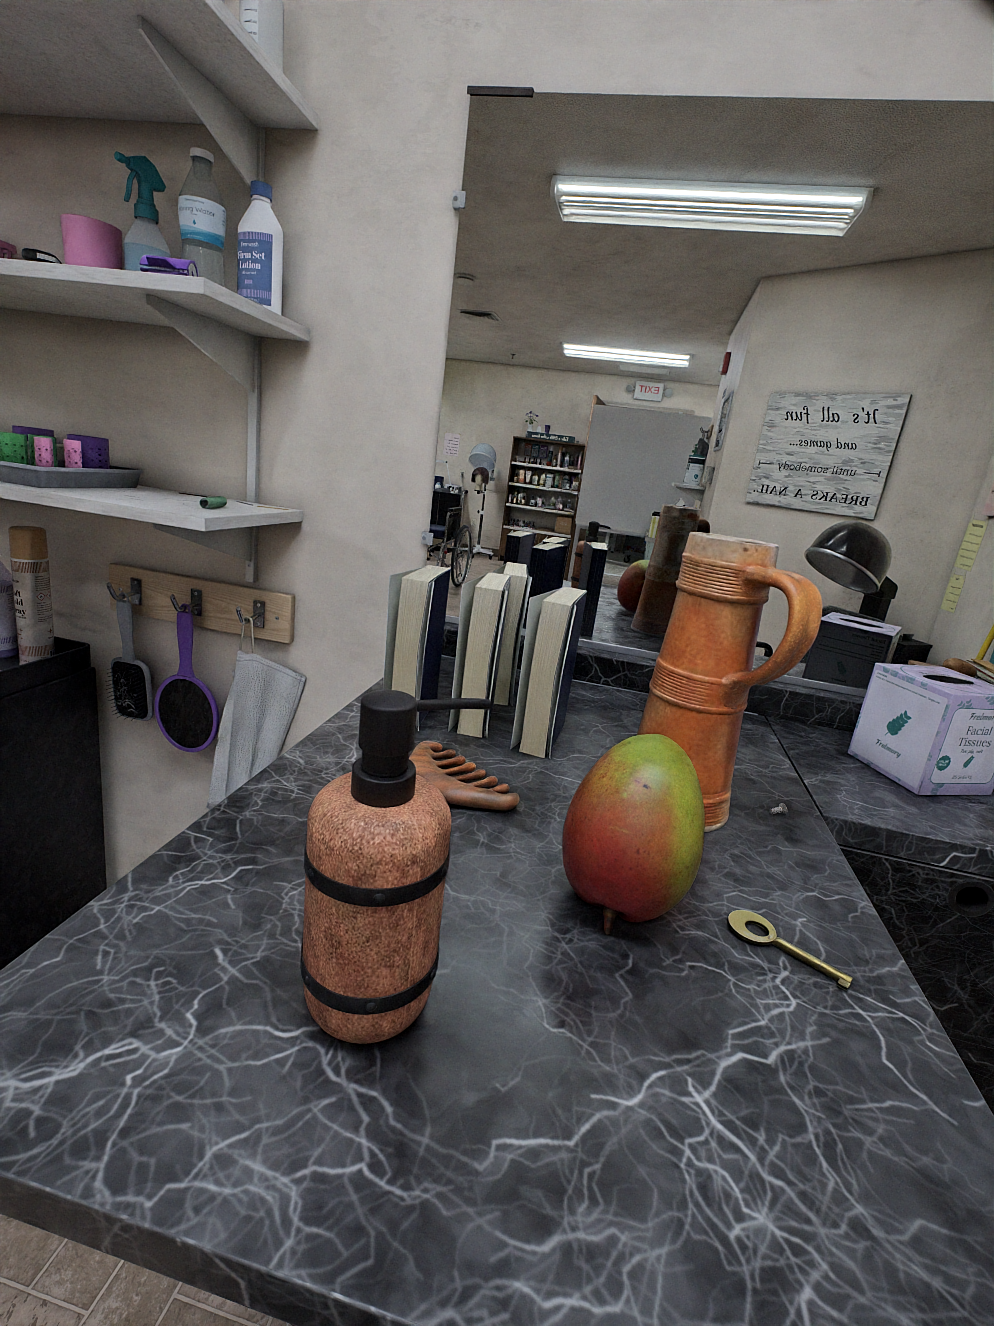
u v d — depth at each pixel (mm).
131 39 767
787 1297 259
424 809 320
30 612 1096
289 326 939
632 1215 281
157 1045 328
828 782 753
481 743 733
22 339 1118
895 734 782
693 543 568
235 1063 324
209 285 761
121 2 702
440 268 948
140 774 1311
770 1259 271
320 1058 332
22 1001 343
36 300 966
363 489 1058
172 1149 282
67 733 1165
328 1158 287
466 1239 264
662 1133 318
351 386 1019
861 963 457
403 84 898
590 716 862
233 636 1182
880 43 781
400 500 1050
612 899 433
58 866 1201
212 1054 327
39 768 1119
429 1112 312
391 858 302
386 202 940
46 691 1104
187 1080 313
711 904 500
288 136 946
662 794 429
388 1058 337
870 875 681
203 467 1108
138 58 805
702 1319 249
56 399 1134
